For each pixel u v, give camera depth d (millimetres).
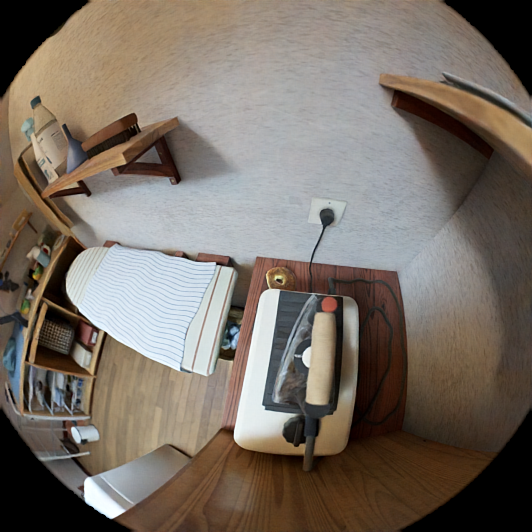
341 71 156
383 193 324
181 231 581
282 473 151
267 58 158
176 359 419
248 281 850
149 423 781
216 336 467
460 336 219
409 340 421
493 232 160
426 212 324
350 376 274
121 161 175
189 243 642
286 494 92
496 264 150
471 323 196
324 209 389
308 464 109
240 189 396
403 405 296
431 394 233
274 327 343
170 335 464
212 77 188
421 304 406
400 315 457
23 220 451
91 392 792
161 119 252
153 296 540
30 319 392
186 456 627
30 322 385
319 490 95
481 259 196
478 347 153
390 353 394
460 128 127
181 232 587
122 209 518
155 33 94
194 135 287
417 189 285
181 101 224
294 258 608
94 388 847
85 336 991
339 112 215
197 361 423
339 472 137
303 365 247
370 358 405
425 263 416
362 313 487
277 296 384
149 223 570
